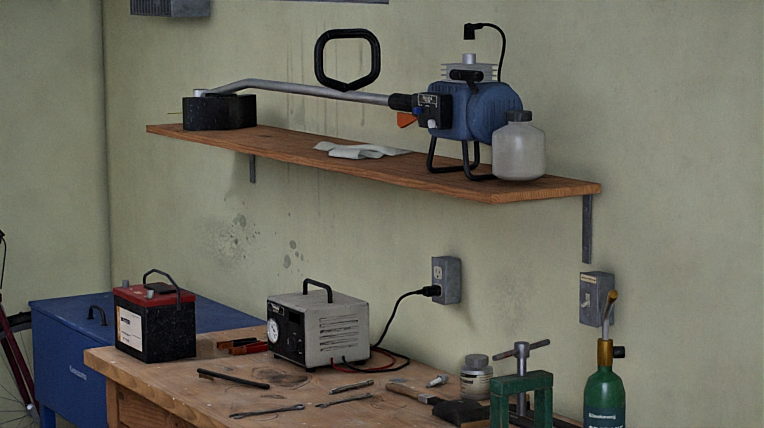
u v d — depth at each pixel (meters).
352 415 3.428
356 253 4.104
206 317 4.519
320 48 3.695
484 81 3.299
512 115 3.177
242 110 4.338
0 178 5.304
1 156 5.296
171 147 5.020
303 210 4.325
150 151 5.161
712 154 2.968
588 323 3.247
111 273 5.535
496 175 3.194
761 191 2.870
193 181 4.903
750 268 2.910
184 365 3.867
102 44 5.425
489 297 3.618
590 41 3.239
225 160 4.703
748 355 2.933
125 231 5.396
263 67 4.450
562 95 3.331
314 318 3.763
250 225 4.601
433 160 3.604
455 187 3.179
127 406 3.944
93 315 4.559
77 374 4.471
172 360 3.917
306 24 4.223
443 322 3.787
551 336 3.434
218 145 4.070
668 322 3.111
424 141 3.790
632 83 3.141
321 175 4.224
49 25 5.324
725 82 2.923
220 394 3.605
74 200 5.443
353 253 4.117
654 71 3.084
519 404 2.739
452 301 3.702
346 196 4.123
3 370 5.390
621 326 3.233
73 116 5.405
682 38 3.010
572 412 3.394
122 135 5.347
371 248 4.039
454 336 3.753
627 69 3.150
